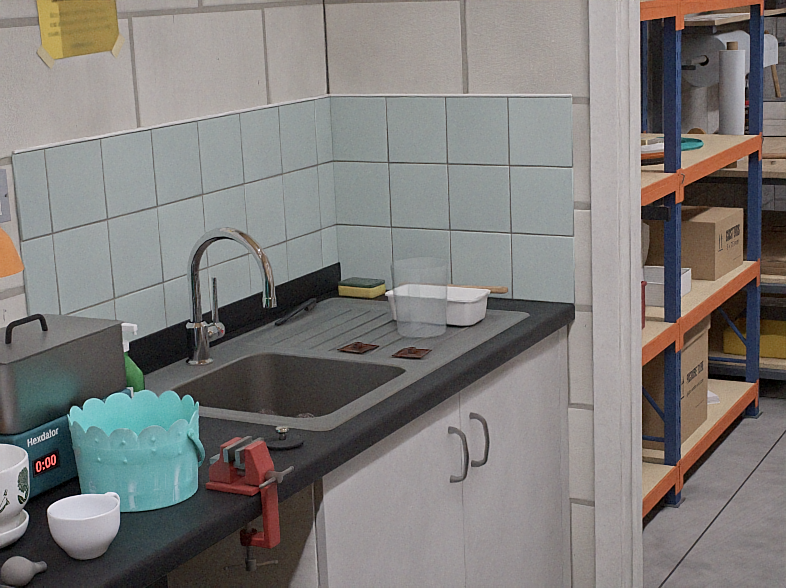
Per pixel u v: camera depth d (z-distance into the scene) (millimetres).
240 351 2838
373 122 3266
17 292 2454
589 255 3094
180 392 2623
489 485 2834
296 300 3226
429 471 2591
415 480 2543
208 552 2396
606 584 3226
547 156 3082
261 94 3071
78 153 2554
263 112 3069
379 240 3325
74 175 2549
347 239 3365
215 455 2103
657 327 4230
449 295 3076
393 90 3233
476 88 3135
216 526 1967
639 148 3105
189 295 2730
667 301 4273
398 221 3290
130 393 2226
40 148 2466
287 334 2984
